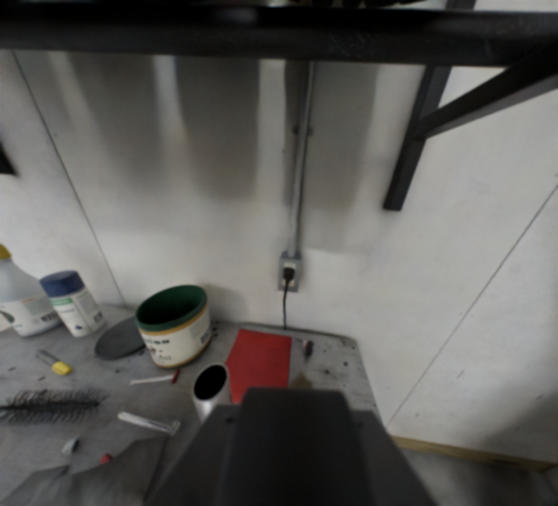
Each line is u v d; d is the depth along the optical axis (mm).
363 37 149
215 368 201
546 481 786
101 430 295
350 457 50
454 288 443
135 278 545
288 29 151
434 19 140
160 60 311
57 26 167
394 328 522
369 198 373
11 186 452
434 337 520
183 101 333
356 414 85
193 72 313
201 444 66
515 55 148
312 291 495
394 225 392
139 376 377
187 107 337
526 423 654
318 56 166
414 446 826
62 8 160
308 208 395
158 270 521
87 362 396
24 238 523
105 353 409
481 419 673
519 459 776
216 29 156
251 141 350
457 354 540
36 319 439
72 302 418
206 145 362
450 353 541
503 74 160
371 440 70
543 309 442
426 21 140
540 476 800
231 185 392
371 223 395
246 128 341
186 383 372
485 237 382
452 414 679
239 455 50
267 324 572
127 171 403
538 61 135
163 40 167
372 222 394
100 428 297
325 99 310
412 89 292
